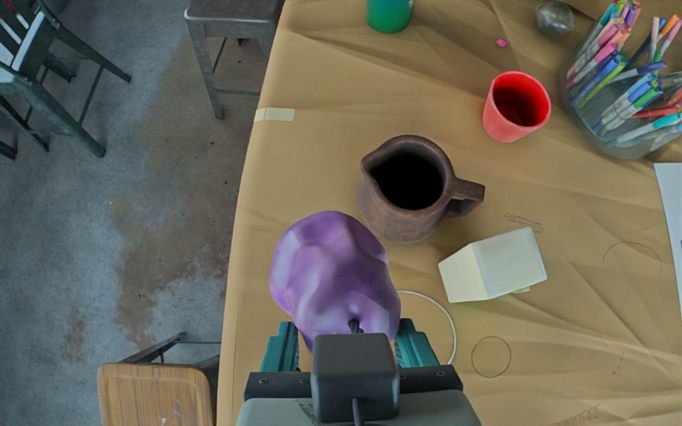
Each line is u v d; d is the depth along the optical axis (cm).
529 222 69.3
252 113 160.8
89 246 141.9
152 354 112.2
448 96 72.1
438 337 63.9
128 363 84.1
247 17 102.8
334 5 73.5
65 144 148.0
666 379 66.9
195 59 162.7
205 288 145.7
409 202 66.4
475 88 73.1
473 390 62.9
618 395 65.3
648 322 68.5
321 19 72.5
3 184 139.8
